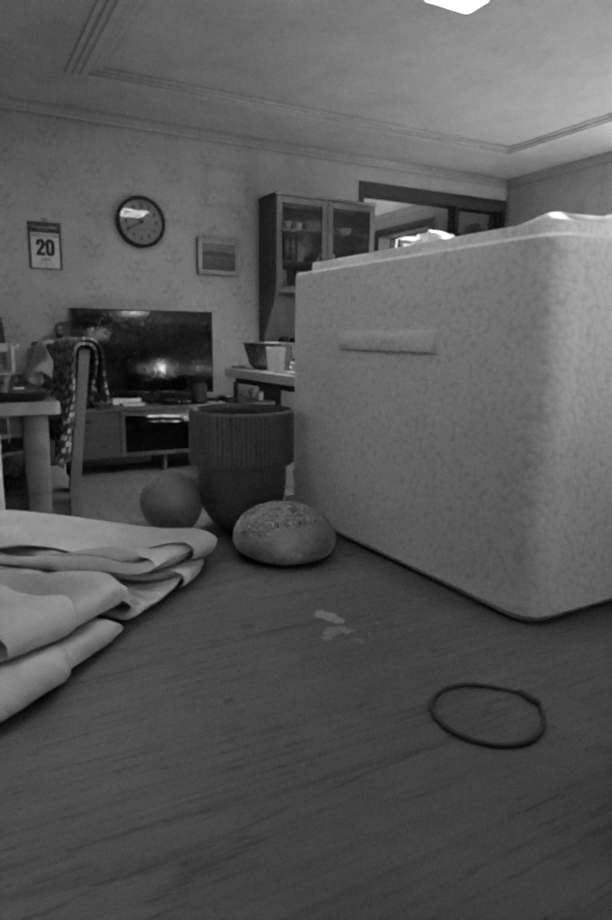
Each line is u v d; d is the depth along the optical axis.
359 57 3.334
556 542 0.358
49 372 2.381
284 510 0.465
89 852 0.202
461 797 0.228
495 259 0.358
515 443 0.356
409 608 0.389
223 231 4.748
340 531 0.521
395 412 0.446
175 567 0.413
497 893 0.189
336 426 0.513
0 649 0.287
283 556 0.444
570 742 0.260
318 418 0.536
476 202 5.763
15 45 3.238
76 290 4.351
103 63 3.421
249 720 0.273
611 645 0.344
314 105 4.027
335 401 0.511
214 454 0.502
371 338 0.456
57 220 4.225
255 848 0.205
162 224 4.502
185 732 0.264
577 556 0.369
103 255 4.392
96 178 4.290
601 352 0.349
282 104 3.993
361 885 0.191
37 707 0.281
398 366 0.439
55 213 4.212
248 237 4.844
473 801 0.227
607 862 0.201
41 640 0.291
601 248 0.336
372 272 0.455
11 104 3.979
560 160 5.195
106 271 4.419
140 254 4.504
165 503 0.504
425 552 0.431
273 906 0.184
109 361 4.359
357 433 0.488
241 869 0.197
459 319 0.386
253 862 0.199
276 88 3.759
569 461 0.352
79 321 4.228
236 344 4.944
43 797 0.226
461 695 0.294
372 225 4.975
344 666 0.319
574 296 0.333
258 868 0.197
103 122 4.242
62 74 3.591
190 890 0.189
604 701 0.290
